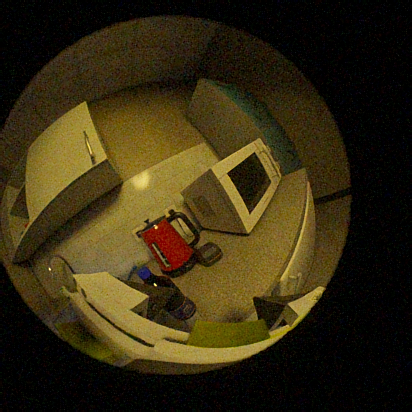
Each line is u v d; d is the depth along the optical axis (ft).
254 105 1.907
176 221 2.337
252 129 1.610
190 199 1.877
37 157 0.972
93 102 2.604
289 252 0.410
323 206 1.289
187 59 2.358
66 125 1.207
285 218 0.709
